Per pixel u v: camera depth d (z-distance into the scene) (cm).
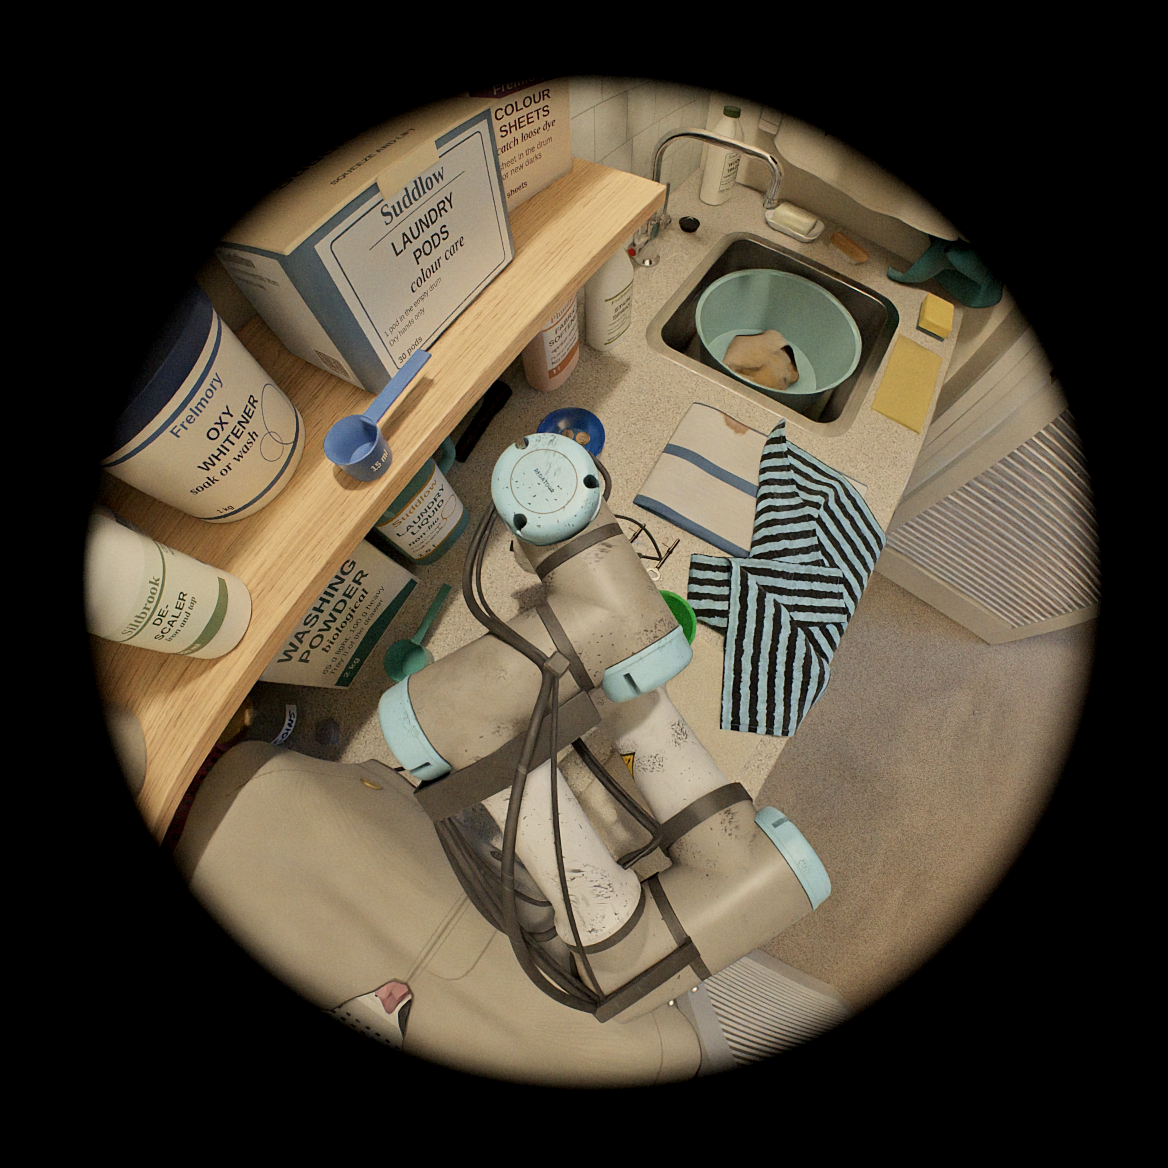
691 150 84.5
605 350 75.9
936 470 110.1
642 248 76.2
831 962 122.1
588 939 24.5
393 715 23.7
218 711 26.6
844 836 133.4
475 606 26.6
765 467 67.5
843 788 137.6
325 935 35.6
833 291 84.0
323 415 32.5
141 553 19.7
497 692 23.8
